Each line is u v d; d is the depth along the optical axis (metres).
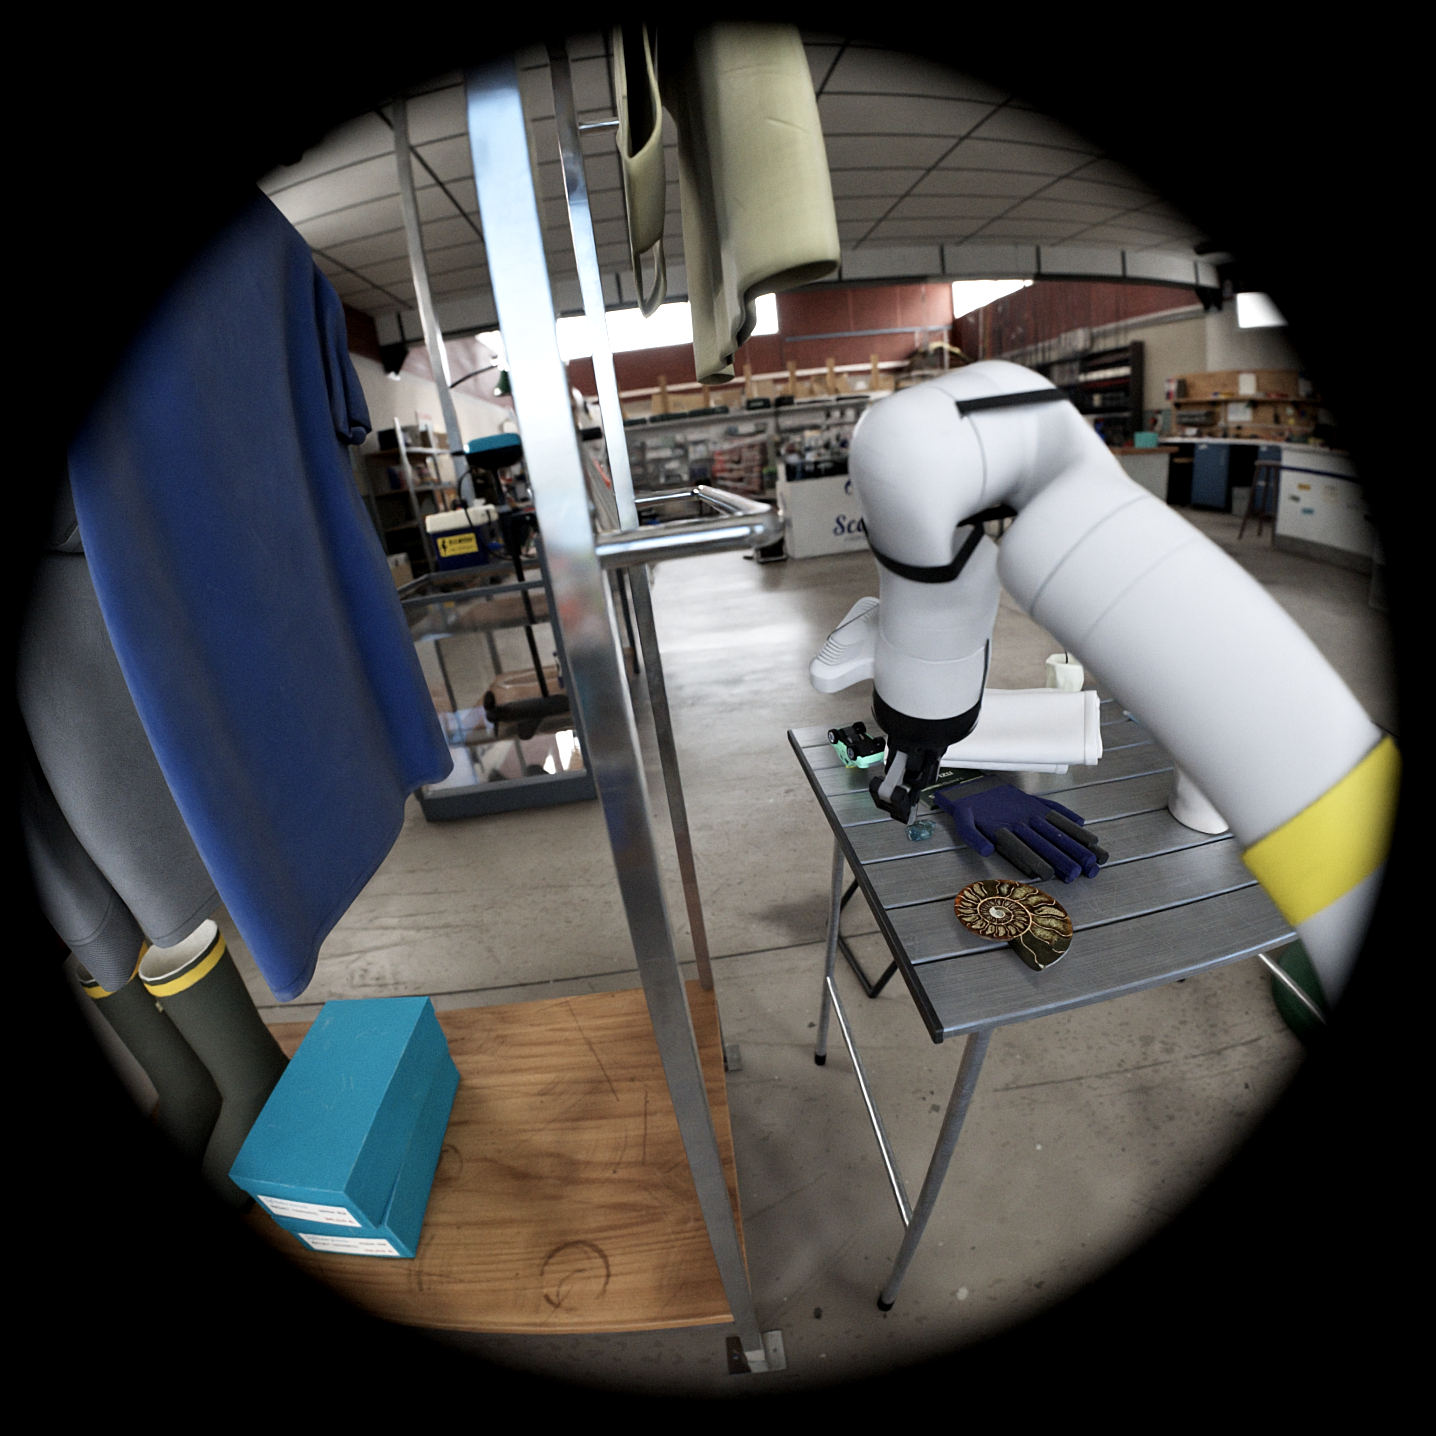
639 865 0.349
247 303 0.460
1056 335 10.018
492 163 0.217
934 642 0.350
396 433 5.411
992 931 0.485
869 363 13.792
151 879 0.484
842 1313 0.736
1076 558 0.224
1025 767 0.672
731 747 2.484
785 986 1.331
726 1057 1.159
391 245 4.281
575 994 1.381
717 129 0.364
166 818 0.515
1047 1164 0.885
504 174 0.219
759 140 0.265
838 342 13.574
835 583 5.193
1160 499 4.758
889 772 0.440
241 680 0.450
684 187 0.557
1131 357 8.115
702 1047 0.964
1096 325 8.950
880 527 0.305
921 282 6.434
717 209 0.405
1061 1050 1.075
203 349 0.405
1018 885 0.530
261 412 0.483
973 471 0.263
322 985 1.474
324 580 0.571
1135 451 4.566
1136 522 0.214
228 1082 0.791
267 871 0.435
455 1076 0.934
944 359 12.629
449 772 0.801
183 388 0.385
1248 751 0.182
